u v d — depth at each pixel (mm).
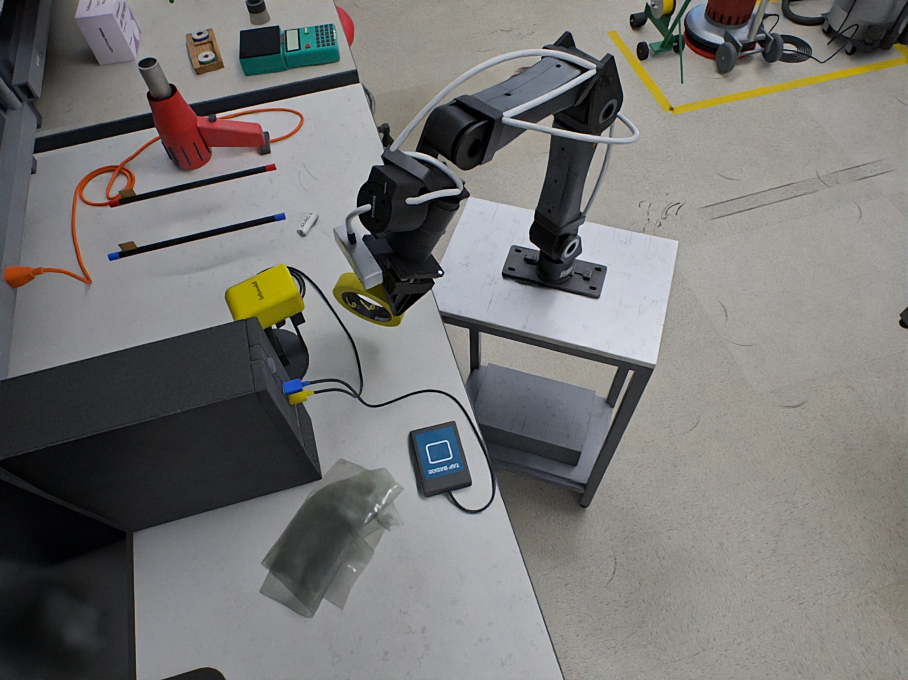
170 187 1124
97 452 670
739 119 2615
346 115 1326
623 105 2686
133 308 1076
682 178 2444
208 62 1413
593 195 1005
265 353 712
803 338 2041
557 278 1156
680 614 1616
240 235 1156
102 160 1281
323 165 1247
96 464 690
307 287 1086
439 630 790
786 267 2197
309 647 784
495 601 805
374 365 998
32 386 674
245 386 665
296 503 883
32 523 593
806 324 2069
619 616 1619
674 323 2090
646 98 2706
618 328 1120
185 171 1253
